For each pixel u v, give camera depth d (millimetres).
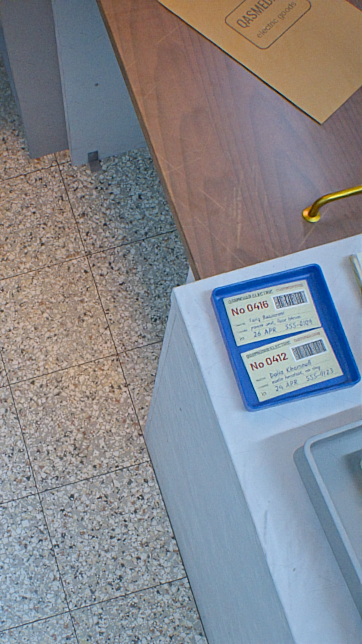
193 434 925
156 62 868
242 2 882
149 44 876
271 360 736
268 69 854
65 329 1742
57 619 1569
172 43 874
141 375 1701
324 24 866
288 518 701
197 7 883
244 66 859
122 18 888
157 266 1771
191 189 821
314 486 671
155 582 1577
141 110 852
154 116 849
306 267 747
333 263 766
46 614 1573
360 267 745
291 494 706
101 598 1575
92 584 1584
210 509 966
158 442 1382
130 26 884
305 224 802
